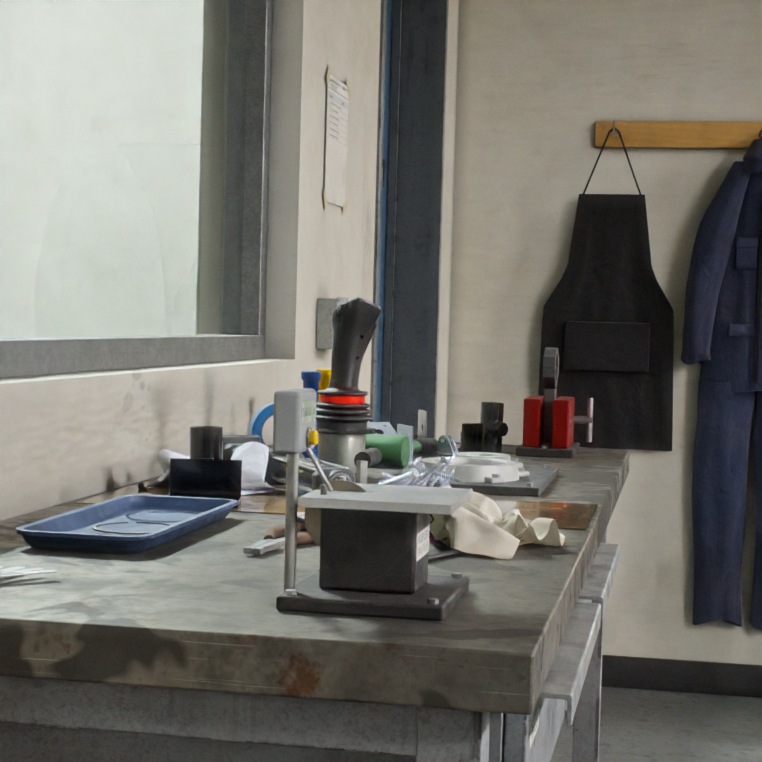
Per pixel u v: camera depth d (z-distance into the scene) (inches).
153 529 65.93
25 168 206.78
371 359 148.99
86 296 205.95
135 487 82.35
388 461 97.28
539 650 45.77
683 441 192.32
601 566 73.20
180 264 203.36
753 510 191.10
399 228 186.22
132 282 204.69
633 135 191.10
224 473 77.11
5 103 206.92
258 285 118.45
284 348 120.11
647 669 194.17
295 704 46.11
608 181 192.67
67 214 205.96
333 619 48.24
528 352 195.41
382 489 52.47
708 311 187.17
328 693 45.26
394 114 185.19
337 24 130.00
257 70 117.76
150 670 46.24
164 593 51.89
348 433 89.65
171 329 203.97
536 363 195.28
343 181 133.59
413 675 44.76
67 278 206.34
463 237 196.32
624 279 190.48
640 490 193.55
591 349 191.08
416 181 185.60
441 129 184.78
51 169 206.11
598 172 192.85
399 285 186.51
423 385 186.49
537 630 47.42
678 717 180.98
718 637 192.53
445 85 185.33
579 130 193.07
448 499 50.09
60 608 48.78
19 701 47.74
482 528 62.38
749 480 191.03
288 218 119.62
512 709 44.27
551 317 192.25
